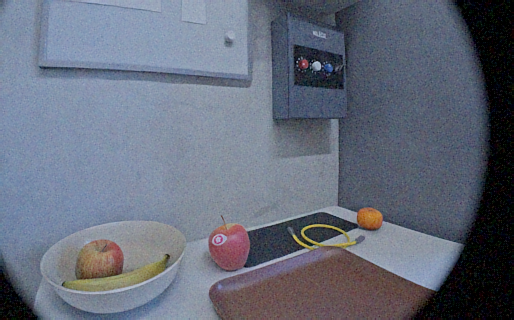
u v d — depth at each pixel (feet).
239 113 1.910
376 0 1.967
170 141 1.661
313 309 0.963
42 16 1.241
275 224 1.952
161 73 1.613
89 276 0.996
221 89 1.833
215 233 1.325
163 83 1.631
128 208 1.540
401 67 1.825
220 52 1.787
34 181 1.286
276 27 1.961
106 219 1.477
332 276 1.196
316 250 1.396
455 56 1.428
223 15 1.792
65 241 1.171
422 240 1.477
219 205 1.845
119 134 1.509
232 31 1.778
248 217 1.969
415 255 1.306
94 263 1.012
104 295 0.780
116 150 1.503
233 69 1.840
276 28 1.962
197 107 1.747
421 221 1.687
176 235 1.321
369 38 2.074
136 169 1.561
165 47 1.599
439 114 1.574
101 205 1.463
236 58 1.850
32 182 1.281
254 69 1.967
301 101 1.892
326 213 2.149
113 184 1.497
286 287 1.135
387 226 1.779
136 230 1.445
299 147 2.211
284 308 0.985
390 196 1.942
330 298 1.024
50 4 1.267
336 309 0.946
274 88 2.017
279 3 2.078
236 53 1.850
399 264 1.243
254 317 0.939
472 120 1.351
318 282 1.156
